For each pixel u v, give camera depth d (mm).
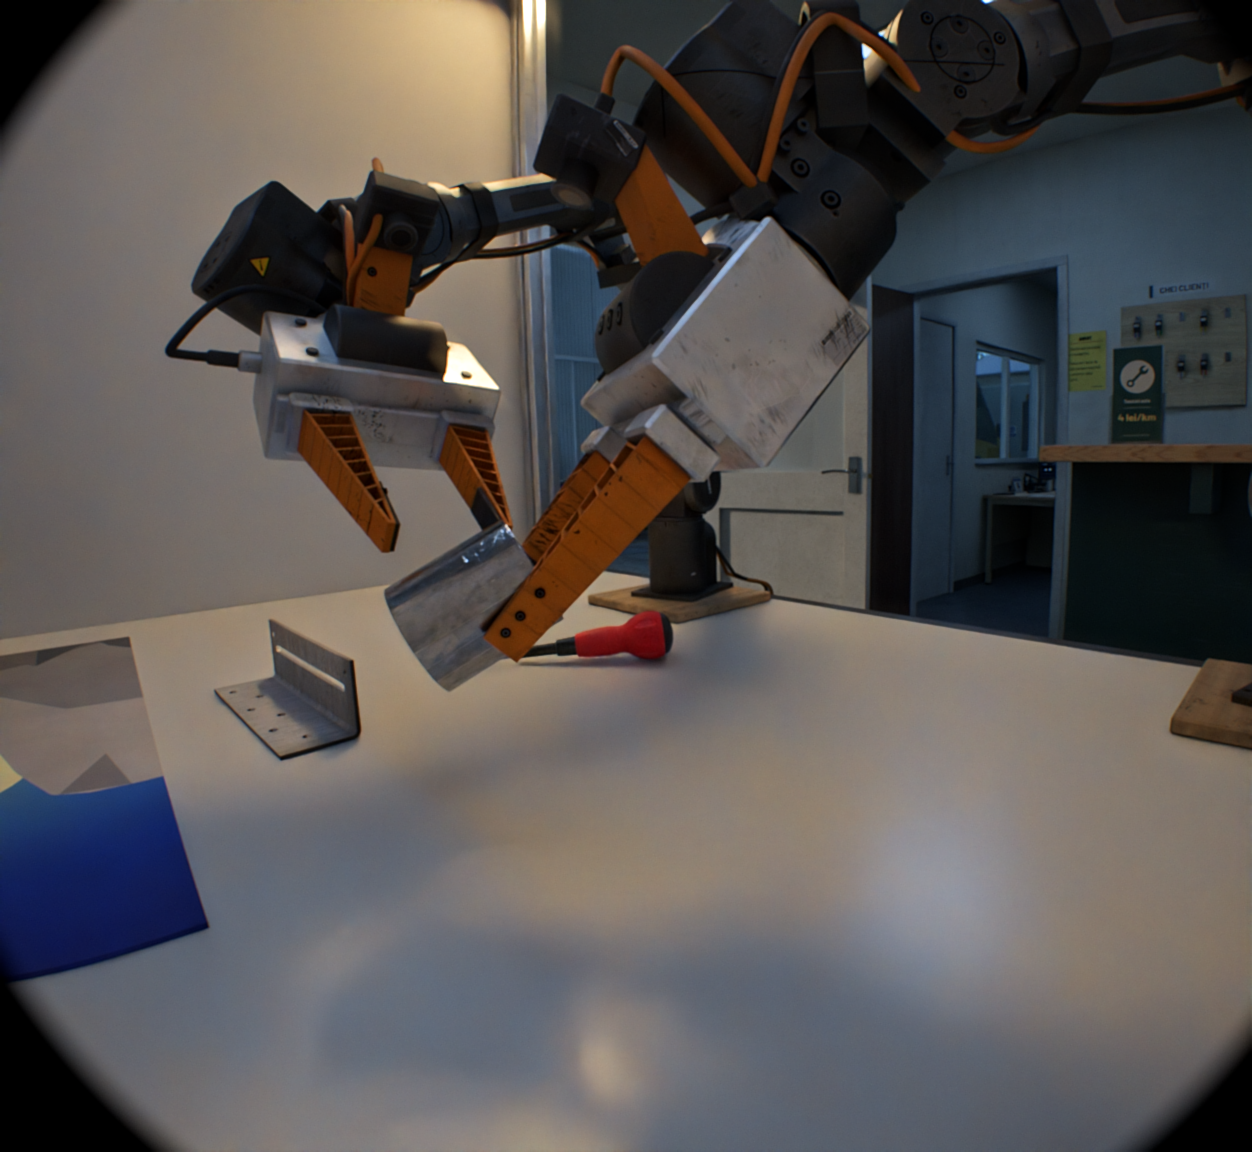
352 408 312
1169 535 1380
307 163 803
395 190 322
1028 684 448
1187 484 1342
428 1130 145
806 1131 144
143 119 672
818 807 300
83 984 180
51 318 640
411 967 204
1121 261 3075
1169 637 1397
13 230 600
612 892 244
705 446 221
